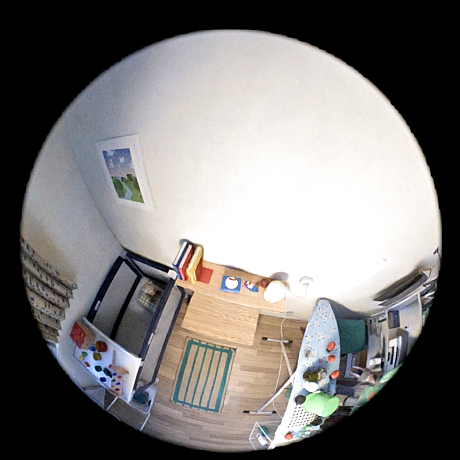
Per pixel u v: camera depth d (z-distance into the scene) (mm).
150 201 591
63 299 446
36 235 296
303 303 1160
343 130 233
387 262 507
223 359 1301
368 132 199
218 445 448
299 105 230
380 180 277
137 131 353
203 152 397
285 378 1169
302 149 319
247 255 766
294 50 103
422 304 444
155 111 297
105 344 626
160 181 517
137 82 204
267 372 1226
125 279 1325
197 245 809
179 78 213
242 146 360
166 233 796
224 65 180
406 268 477
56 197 412
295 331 1563
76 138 343
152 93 246
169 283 1069
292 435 247
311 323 839
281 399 979
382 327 1111
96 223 823
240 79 210
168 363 1175
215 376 1161
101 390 538
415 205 240
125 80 185
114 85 187
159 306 945
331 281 779
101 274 954
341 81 128
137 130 350
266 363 1300
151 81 211
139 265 1341
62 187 438
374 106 128
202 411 843
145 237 905
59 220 475
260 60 155
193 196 546
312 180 379
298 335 1529
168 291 1044
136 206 641
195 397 958
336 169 324
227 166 421
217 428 684
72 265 628
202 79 218
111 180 529
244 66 177
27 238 217
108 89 192
